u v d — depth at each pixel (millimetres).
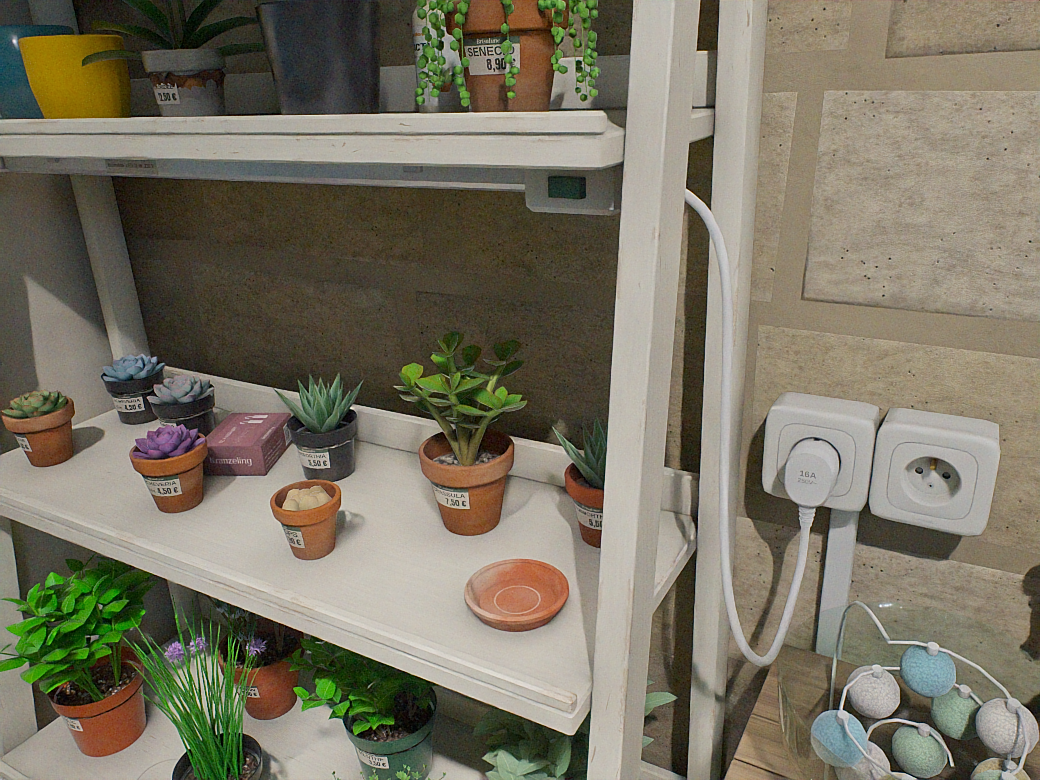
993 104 558
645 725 911
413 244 845
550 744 711
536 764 693
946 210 593
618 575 515
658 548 698
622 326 480
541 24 523
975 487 608
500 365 719
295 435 814
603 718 542
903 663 602
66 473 882
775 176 645
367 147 511
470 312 836
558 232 756
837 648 697
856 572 724
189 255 1026
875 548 708
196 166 680
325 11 592
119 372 967
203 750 839
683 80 457
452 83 640
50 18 913
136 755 981
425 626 614
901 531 694
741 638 609
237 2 851
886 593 716
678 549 695
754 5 552
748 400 722
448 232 817
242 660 1020
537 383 825
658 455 516
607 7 665
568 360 798
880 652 739
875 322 646
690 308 719
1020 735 543
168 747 991
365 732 906
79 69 714
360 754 895
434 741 982
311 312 950
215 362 1068
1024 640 671
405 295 875
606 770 550
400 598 648
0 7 913
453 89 641
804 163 632
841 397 679
